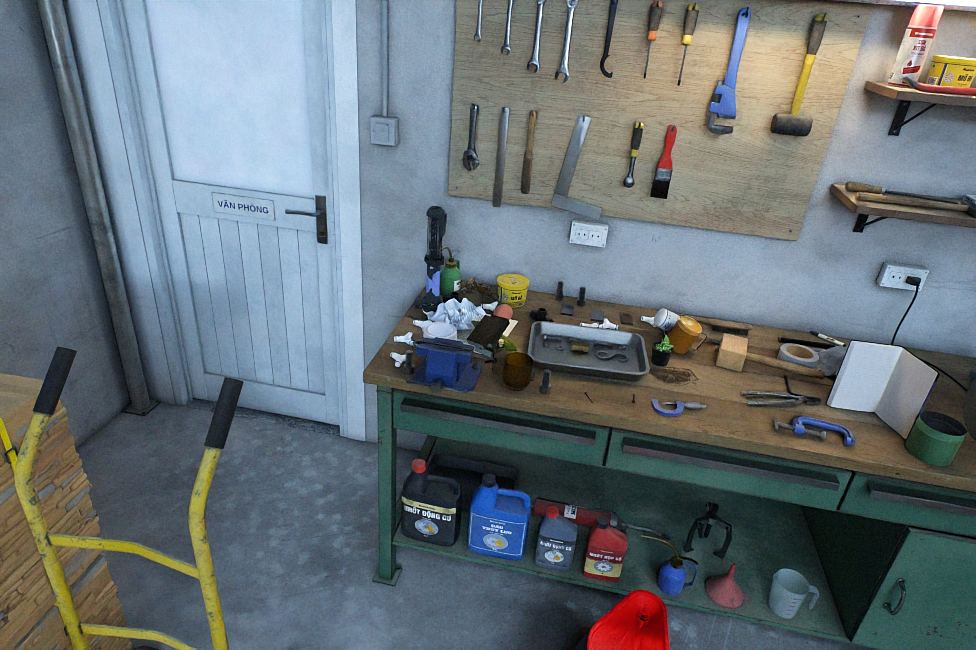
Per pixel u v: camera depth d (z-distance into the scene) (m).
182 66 2.229
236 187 2.402
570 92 1.924
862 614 1.774
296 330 2.644
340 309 2.469
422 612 2.016
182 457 2.571
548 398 1.661
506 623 2.004
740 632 2.039
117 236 2.518
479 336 1.793
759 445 1.565
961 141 1.795
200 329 2.744
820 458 1.547
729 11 1.747
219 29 2.144
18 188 2.137
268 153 2.313
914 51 1.597
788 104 1.822
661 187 1.953
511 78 1.939
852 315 2.081
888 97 1.782
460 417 1.701
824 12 1.705
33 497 1.123
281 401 2.821
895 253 1.967
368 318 2.462
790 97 1.813
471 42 1.916
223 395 1.091
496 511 1.910
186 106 2.294
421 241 2.269
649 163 1.972
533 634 1.976
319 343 2.651
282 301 2.592
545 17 1.845
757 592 1.955
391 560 2.068
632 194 2.025
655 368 1.841
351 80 2.055
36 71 2.135
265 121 2.260
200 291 2.651
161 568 2.089
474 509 1.927
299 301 2.575
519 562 1.988
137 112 2.306
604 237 2.093
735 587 1.907
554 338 1.934
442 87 2.012
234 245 2.516
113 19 2.137
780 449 1.558
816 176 1.893
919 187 1.870
